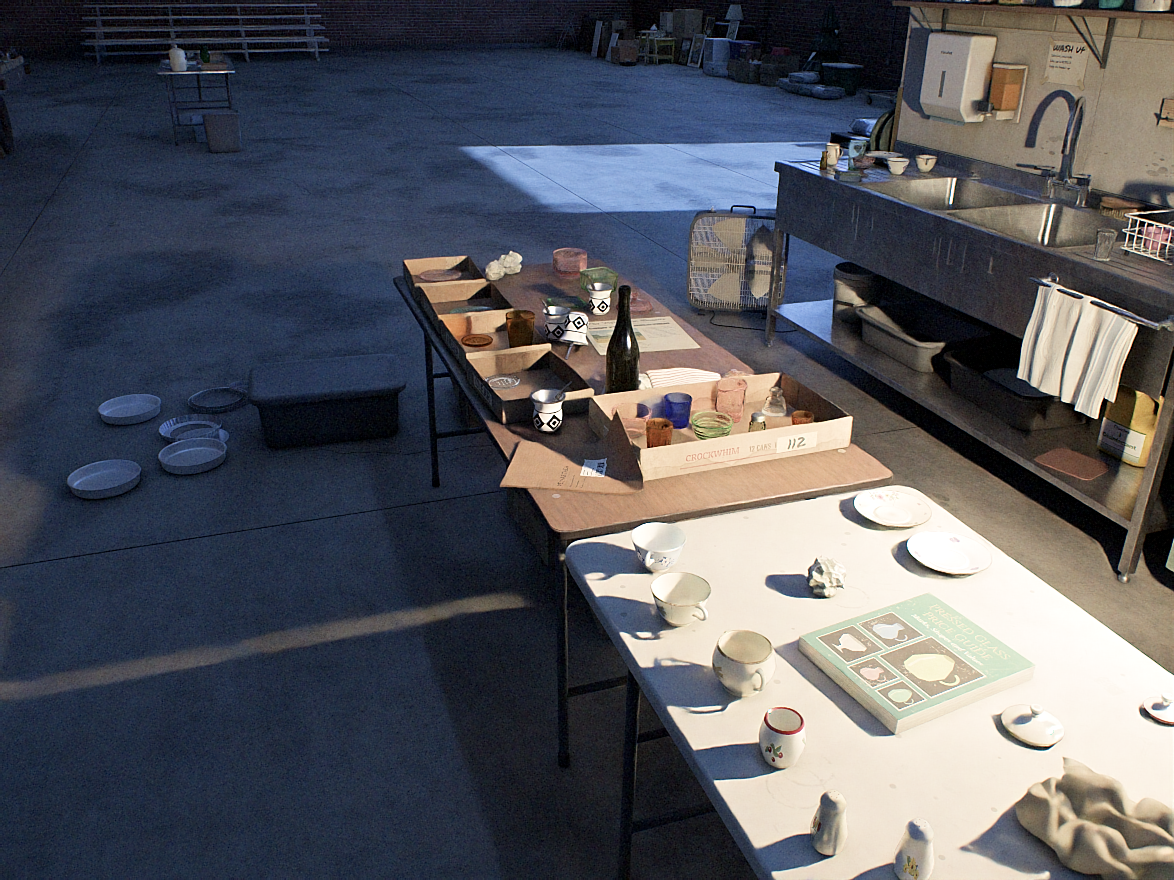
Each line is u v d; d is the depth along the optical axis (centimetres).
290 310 548.6
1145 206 354.6
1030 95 399.7
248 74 1759.0
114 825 218.9
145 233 705.6
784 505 198.3
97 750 239.9
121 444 393.6
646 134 1140.9
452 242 686.6
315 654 273.8
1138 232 348.6
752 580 173.9
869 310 447.3
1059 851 118.3
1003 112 405.2
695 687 147.9
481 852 212.7
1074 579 309.4
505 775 233.1
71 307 551.6
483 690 260.5
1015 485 365.8
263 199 811.0
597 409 224.5
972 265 349.6
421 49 2301.5
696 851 213.2
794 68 1696.1
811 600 168.4
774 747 131.0
